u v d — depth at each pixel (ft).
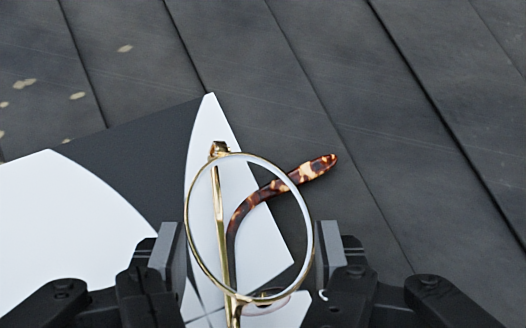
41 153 0.923
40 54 1.005
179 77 1.008
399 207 0.925
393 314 0.646
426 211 0.924
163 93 0.995
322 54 1.032
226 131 0.945
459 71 1.011
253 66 1.006
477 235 0.910
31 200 0.893
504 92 0.997
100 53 1.023
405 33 1.039
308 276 0.867
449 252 0.899
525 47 1.048
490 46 1.033
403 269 0.875
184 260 0.805
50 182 0.905
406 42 1.032
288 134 0.957
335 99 0.998
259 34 1.031
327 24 1.057
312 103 0.980
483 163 0.945
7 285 0.842
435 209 0.925
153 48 1.029
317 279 0.775
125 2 1.066
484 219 0.921
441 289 0.639
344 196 0.917
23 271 0.851
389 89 1.008
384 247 0.887
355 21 1.061
